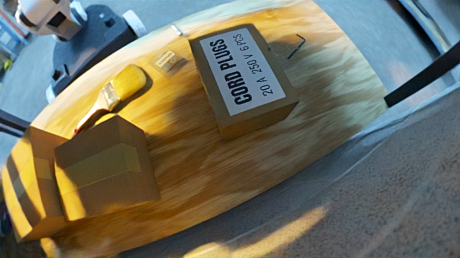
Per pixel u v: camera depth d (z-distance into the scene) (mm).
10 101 781
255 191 357
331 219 170
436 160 106
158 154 375
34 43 936
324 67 424
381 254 74
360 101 403
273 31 450
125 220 340
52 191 246
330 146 377
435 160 107
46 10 270
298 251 145
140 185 284
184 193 356
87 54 581
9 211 184
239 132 346
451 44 680
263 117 308
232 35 325
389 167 185
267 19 462
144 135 380
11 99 785
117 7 910
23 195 200
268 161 371
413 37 888
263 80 301
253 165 369
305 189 363
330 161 500
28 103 757
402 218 88
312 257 123
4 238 316
